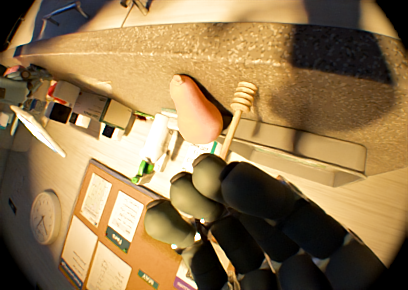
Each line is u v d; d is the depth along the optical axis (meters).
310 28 0.133
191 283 0.598
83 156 0.987
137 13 0.295
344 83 0.127
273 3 0.196
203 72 0.196
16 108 0.692
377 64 0.109
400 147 0.182
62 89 0.567
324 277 0.061
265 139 0.277
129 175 0.825
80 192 0.918
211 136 0.265
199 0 0.243
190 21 0.240
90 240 0.822
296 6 0.184
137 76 0.287
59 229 0.950
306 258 0.069
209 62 0.172
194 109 0.229
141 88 0.352
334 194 0.509
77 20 0.393
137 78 0.298
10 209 1.285
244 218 0.079
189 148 0.554
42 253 0.992
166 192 0.731
